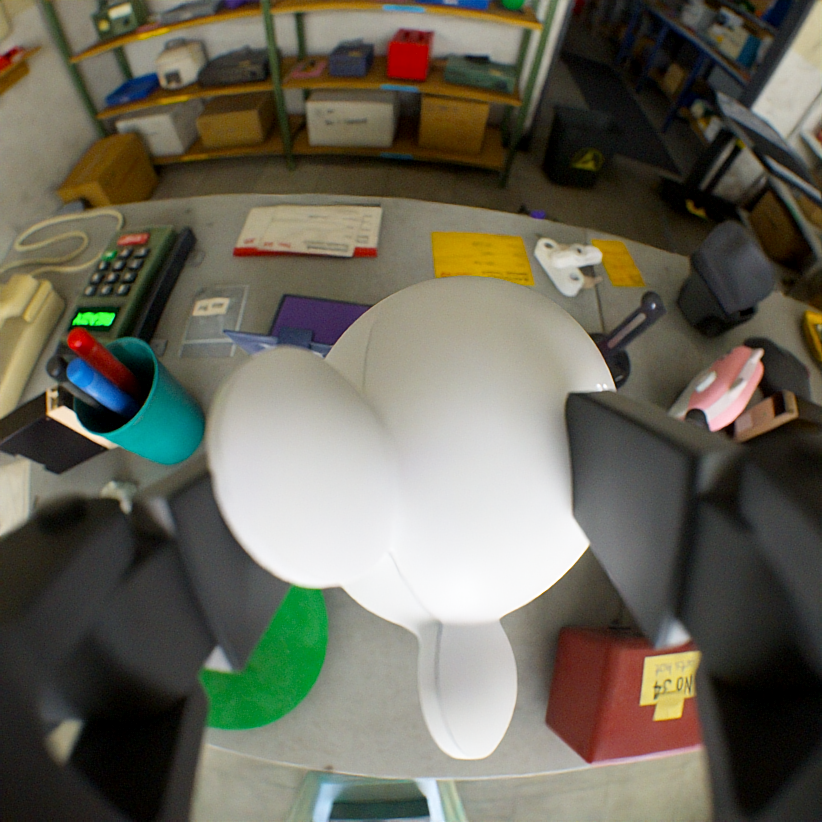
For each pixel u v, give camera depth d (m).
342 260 0.387
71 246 0.381
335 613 0.271
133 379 0.244
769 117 1.278
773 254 1.679
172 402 0.251
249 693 0.234
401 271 0.387
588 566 0.298
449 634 0.062
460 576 0.058
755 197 1.796
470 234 0.414
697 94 2.193
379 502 0.051
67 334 0.293
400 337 0.073
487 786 0.884
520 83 1.538
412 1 1.003
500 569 0.060
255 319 0.355
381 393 0.066
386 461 0.056
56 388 0.226
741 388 0.264
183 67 1.190
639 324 0.292
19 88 0.738
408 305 0.081
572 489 0.065
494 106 1.687
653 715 0.177
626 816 0.829
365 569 0.050
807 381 0.353
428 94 1.424
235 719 0.220
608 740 0.171
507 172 1.682
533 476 0.061
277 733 0.231
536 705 0.254
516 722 0.249
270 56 1.140
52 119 1.000
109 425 0.250
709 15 1.690
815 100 1.045
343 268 0.383
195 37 1.234
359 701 0.248
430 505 0.058
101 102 1.250
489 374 0.065
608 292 0.404
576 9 3.904
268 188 1.661
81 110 1.146
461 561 0.058
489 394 0.064
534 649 0.271
